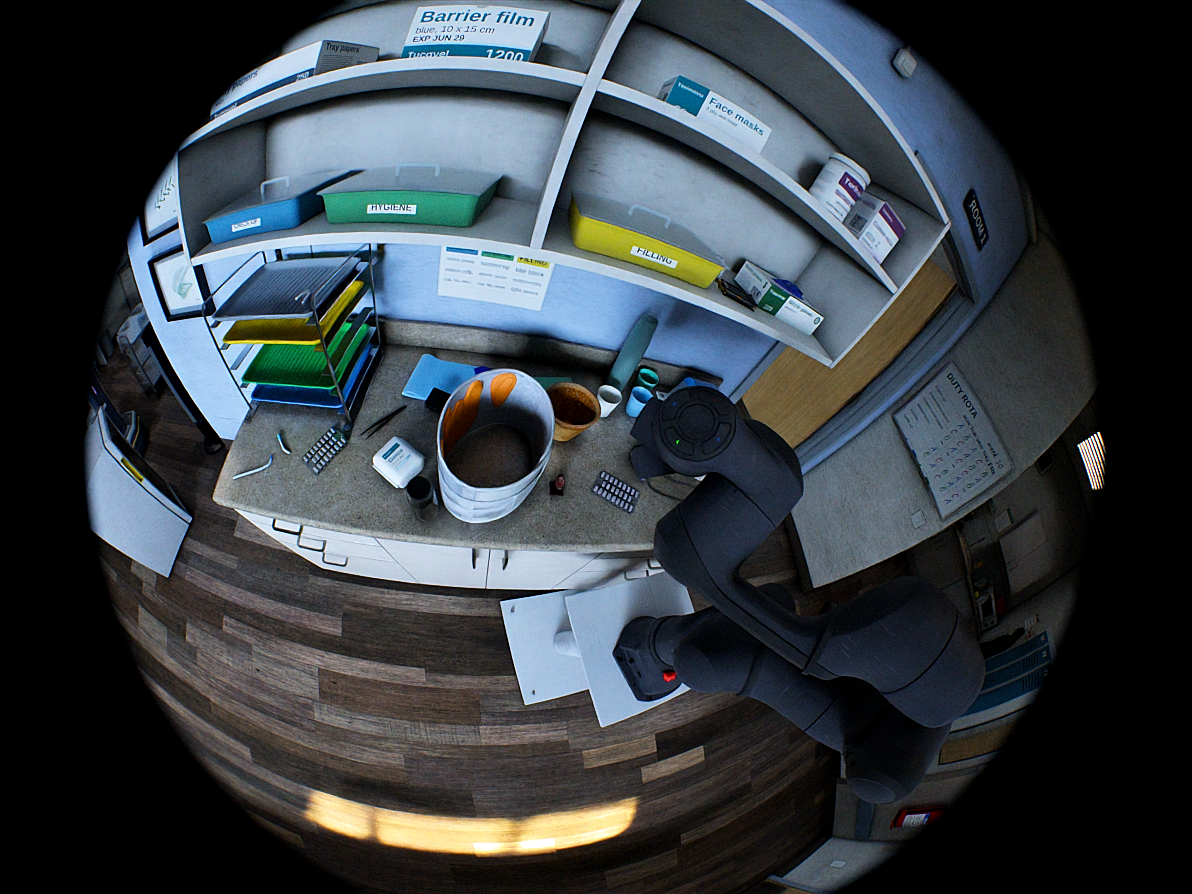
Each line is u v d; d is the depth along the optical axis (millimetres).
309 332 476
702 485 313
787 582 1938
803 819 743
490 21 128
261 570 899
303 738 547
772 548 2071
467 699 1024
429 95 304
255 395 527
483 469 727
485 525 655
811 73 167
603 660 624
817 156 434
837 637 181
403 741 787
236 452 466
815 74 163
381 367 778
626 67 313
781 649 211
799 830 672
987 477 752
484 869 418
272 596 870
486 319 856
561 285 796
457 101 336
